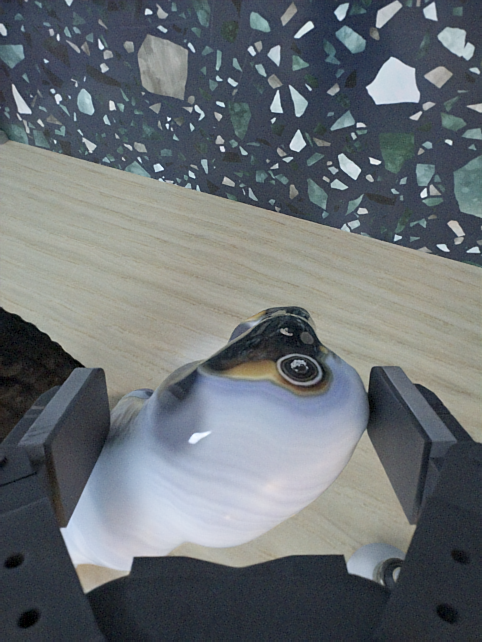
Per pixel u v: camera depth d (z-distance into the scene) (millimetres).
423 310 516
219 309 533
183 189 681
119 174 714
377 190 536
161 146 642
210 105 554
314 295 538
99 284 568
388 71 434
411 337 494
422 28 395
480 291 528
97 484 113
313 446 103
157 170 683
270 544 374
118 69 576
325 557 64
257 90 510
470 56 395
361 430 109
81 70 605
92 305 547
